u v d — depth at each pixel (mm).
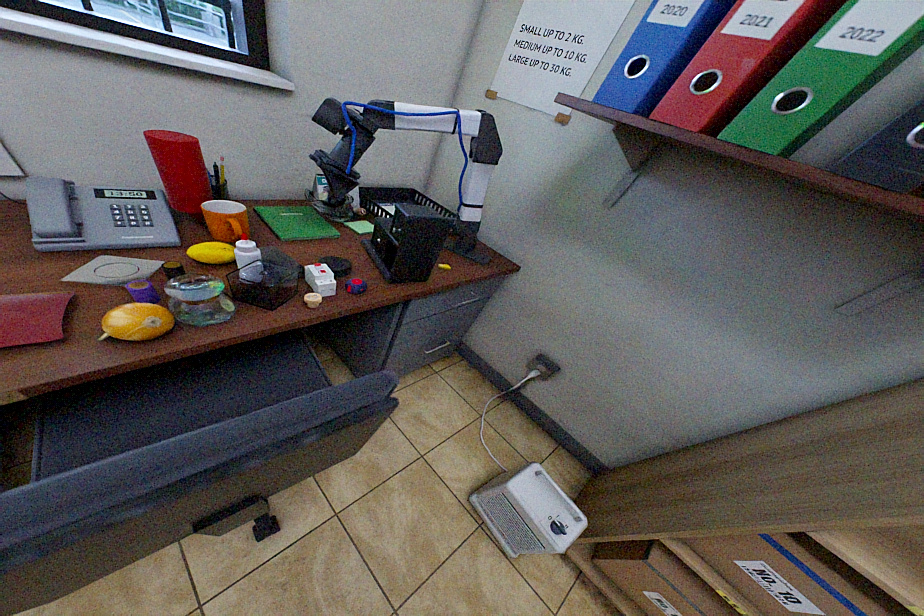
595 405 1080
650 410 944
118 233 598
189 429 596
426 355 1237
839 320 602
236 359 744
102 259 555
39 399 578
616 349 948
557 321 1061
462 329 1241
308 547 807
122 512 225
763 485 572
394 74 862
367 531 867
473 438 1186
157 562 715
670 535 626
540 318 1107
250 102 729
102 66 566
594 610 863
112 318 416
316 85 778
